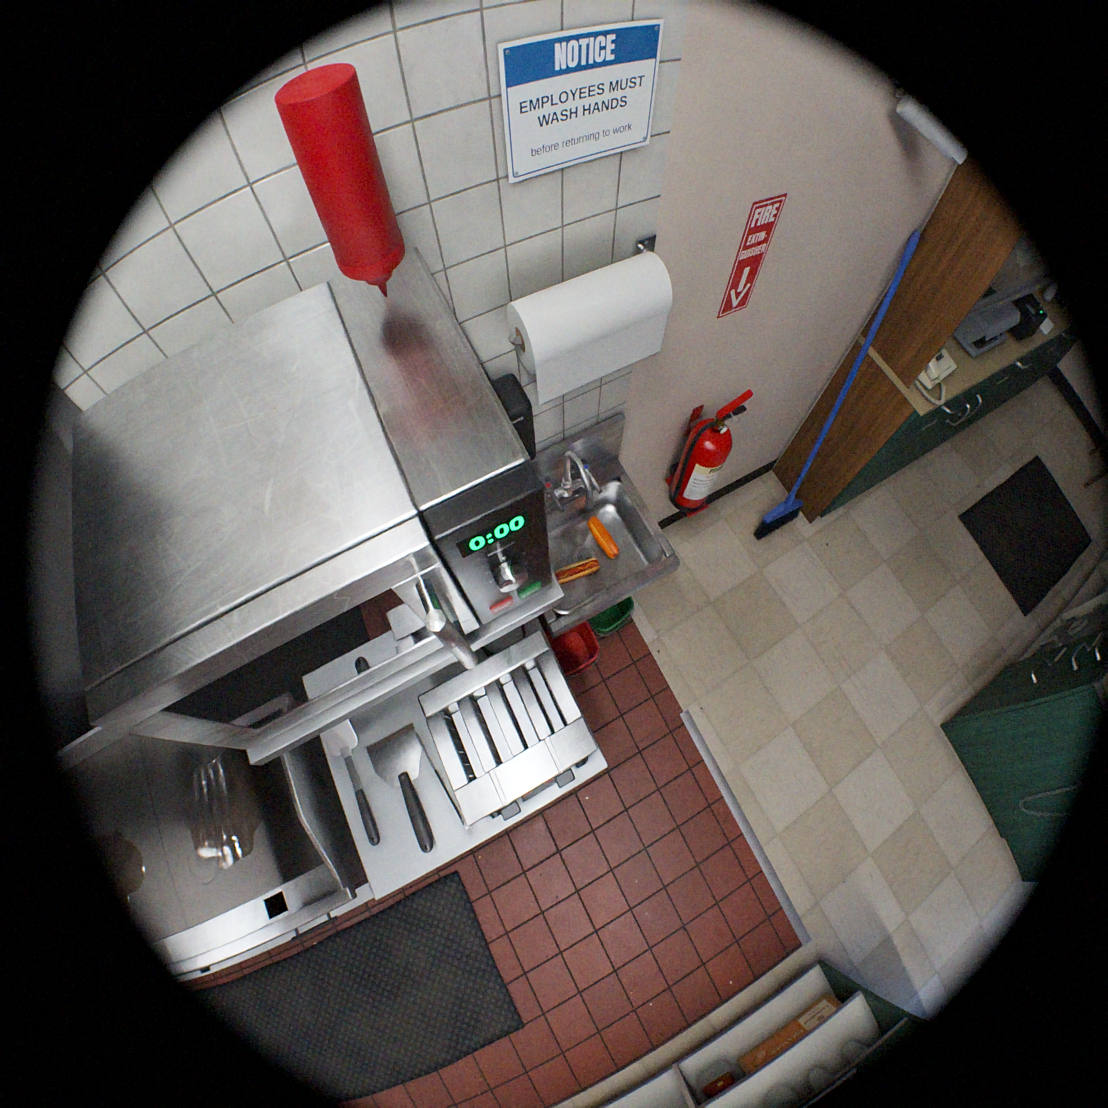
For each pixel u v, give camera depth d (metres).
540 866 1.867
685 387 1.416
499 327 0.898
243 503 0.471
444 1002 1.676
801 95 0.751
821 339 1.591
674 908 1.816
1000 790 1.817
